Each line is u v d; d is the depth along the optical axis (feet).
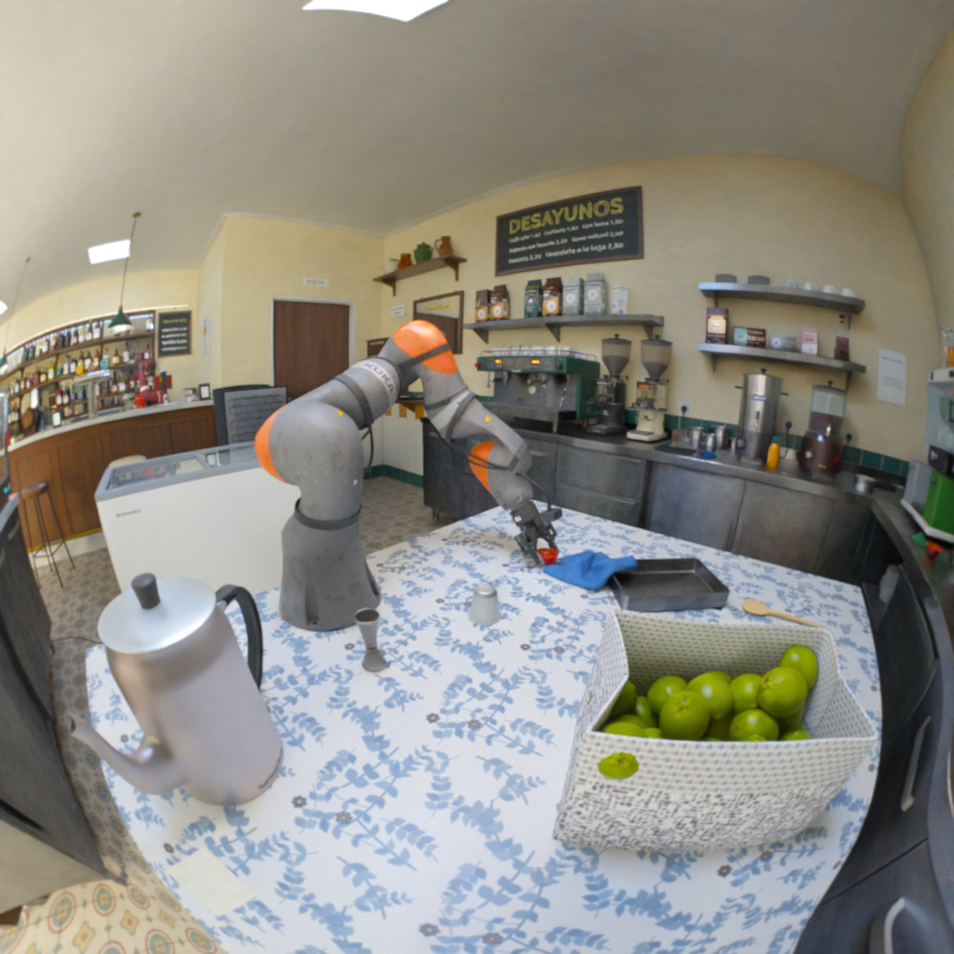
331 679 1.926
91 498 6.913
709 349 6.231
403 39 2.864
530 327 9.409
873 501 3.711
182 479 4.164
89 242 5.376
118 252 7.454
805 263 5.025
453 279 10.953
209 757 0.963
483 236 9.873
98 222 4.663
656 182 6.481
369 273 12.774
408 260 11.486
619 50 2.916
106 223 5.085
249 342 10.233
